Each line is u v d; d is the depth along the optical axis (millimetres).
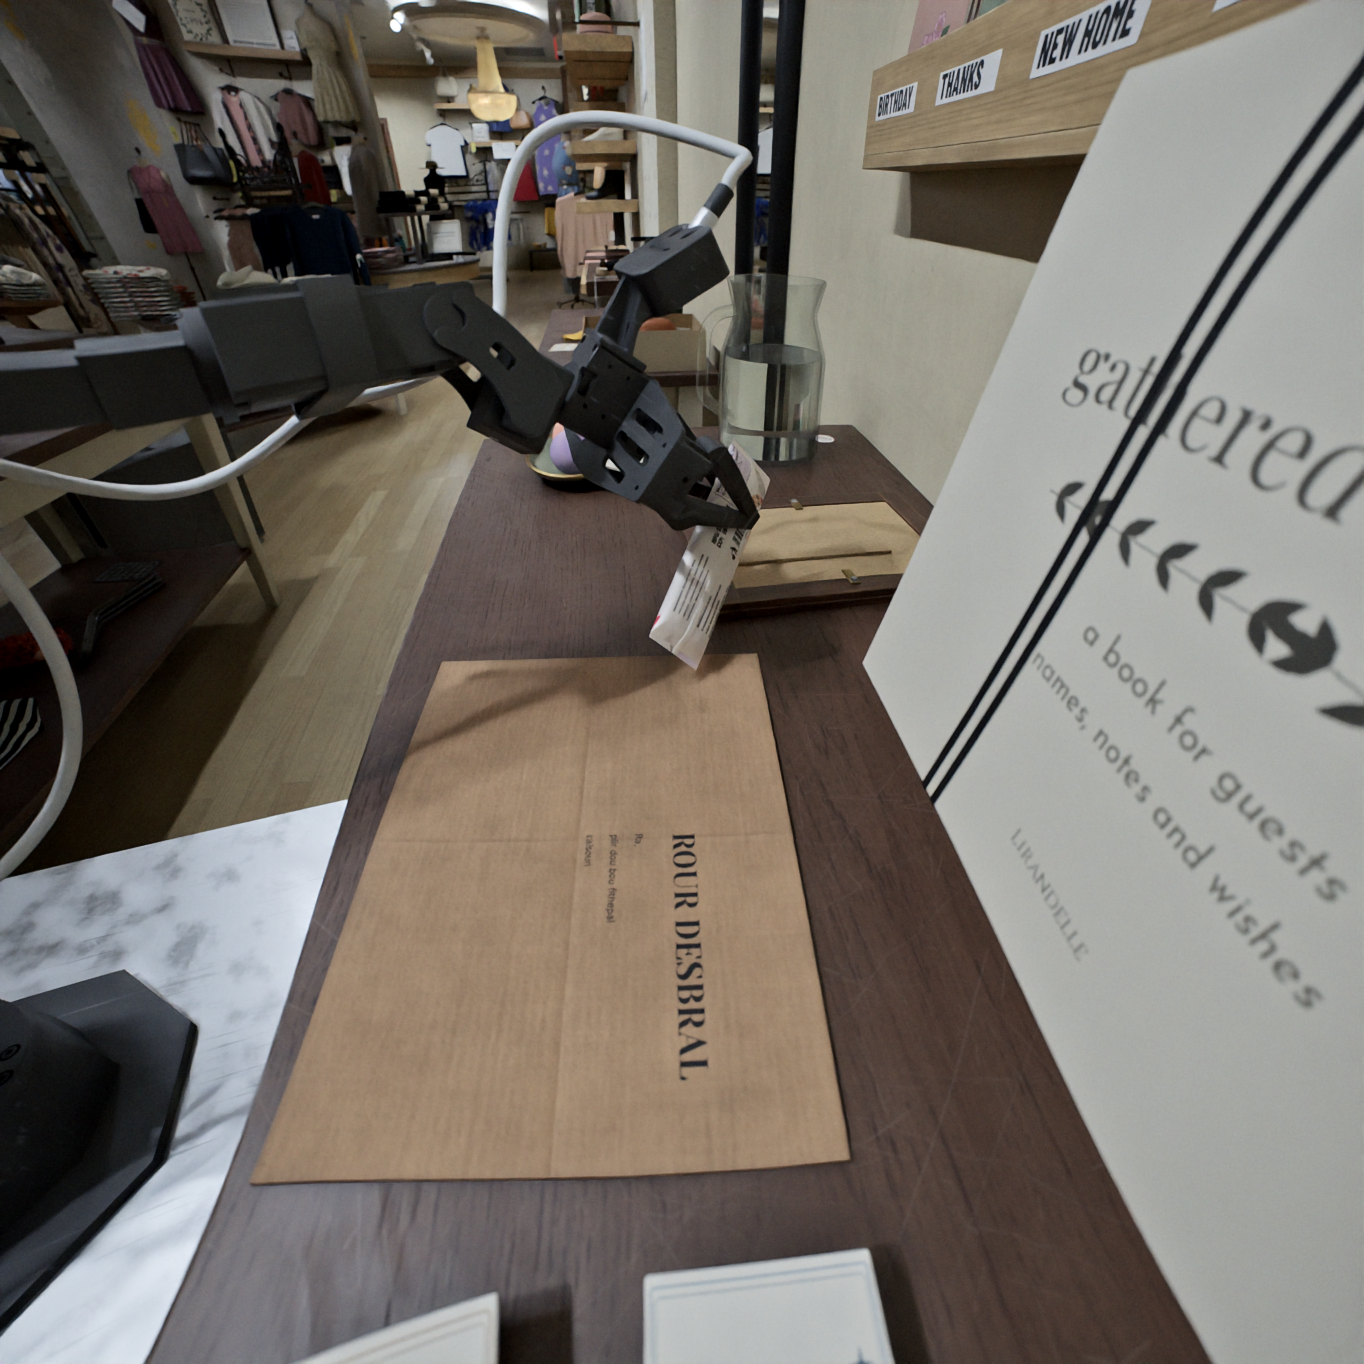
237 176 4177
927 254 593
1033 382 224
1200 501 157
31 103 6548
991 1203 198
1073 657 198
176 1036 403
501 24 6528
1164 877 156
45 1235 327
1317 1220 117
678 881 301
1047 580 212
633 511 618
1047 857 198
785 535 547
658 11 2020
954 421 590
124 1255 326
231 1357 171
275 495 2897
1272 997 127
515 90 9094
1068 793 194
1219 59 161
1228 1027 135
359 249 4269
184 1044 399
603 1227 194
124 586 1784
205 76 6533
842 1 710
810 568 511
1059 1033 181
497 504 633
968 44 403
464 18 6336
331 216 4064
